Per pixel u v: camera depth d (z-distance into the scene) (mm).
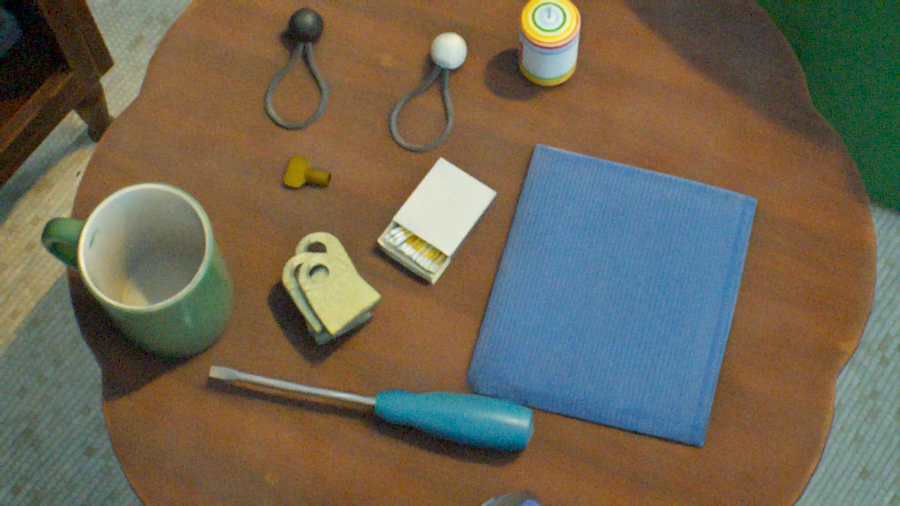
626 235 913
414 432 856
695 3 1004
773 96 971
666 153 948
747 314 897
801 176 943
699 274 903
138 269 891
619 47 985
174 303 790
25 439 1261
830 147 952
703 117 962
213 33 981
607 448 855
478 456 850
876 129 1277
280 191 927
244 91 961
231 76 966
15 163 1237
